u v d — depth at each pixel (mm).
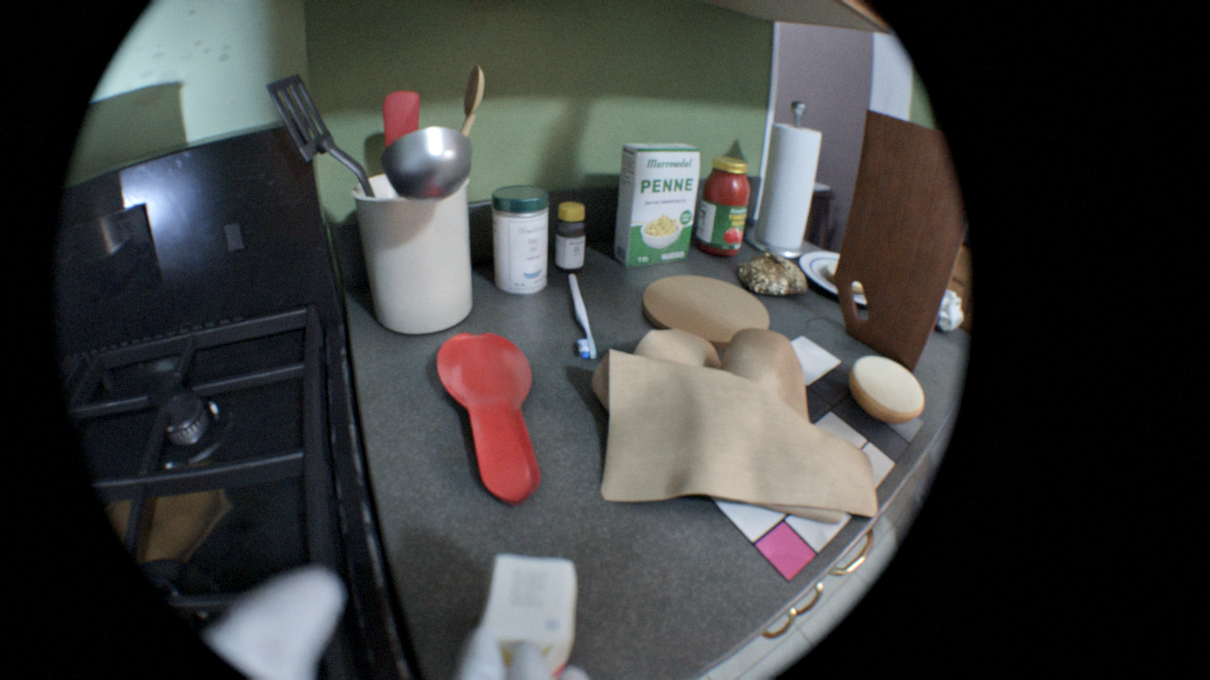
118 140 416
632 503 309
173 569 228
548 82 635
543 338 515
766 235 747
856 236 454
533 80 625
